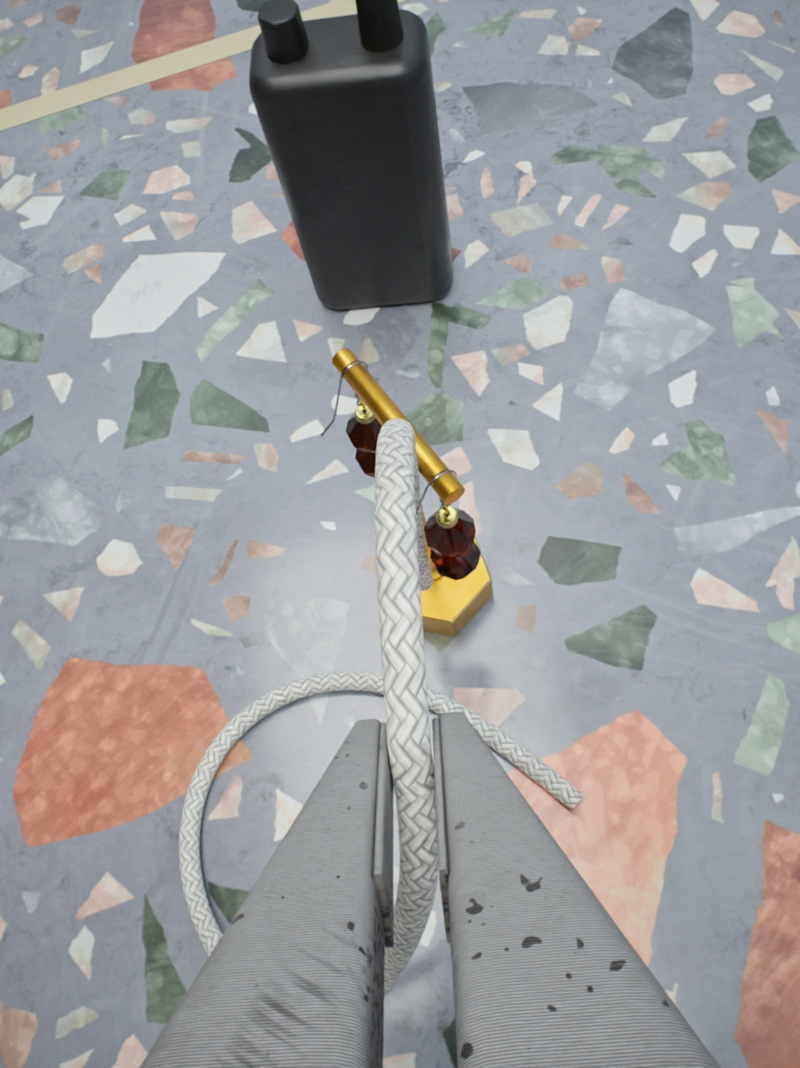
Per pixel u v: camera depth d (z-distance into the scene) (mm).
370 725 140
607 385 348
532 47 429
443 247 347
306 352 373
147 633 331
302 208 322
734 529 318
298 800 300
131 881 296
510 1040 89
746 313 353
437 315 372
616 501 328
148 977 283
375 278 357
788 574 309
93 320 396
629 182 388
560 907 103
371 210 323
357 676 307
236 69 451
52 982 286
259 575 335
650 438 337
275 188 414
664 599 311
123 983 283
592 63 420
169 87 452
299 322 380
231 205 413
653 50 418
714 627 305
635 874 277
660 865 277
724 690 296
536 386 352
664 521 323
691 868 275
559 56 425
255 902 109
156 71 458
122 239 413
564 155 399
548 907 103
